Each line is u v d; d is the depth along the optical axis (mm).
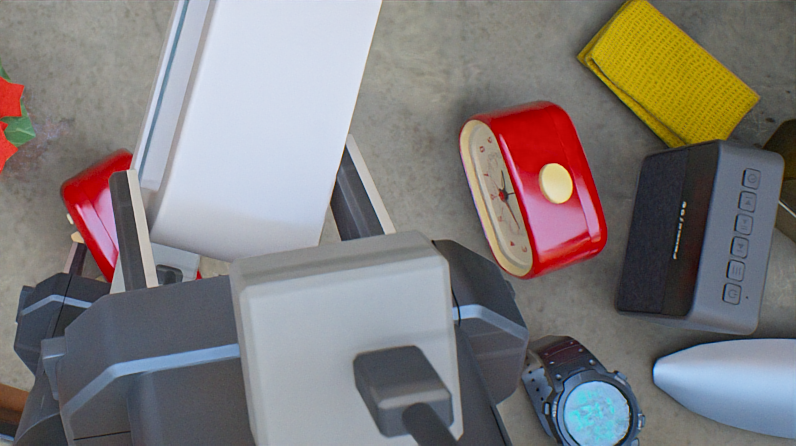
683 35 758
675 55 757
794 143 726
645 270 716
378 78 764
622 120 765
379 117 761
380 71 765
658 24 759
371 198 332
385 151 758
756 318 646
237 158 342
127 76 760
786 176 701
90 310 300
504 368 302
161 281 507
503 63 768
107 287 617
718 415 734
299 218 344
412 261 198
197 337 286
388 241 208
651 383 743
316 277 198
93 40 763
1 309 738
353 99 347
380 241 208
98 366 287
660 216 713
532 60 769
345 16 347
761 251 652
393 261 199
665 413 740
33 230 745
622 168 761
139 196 345
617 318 748
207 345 284
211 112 342
